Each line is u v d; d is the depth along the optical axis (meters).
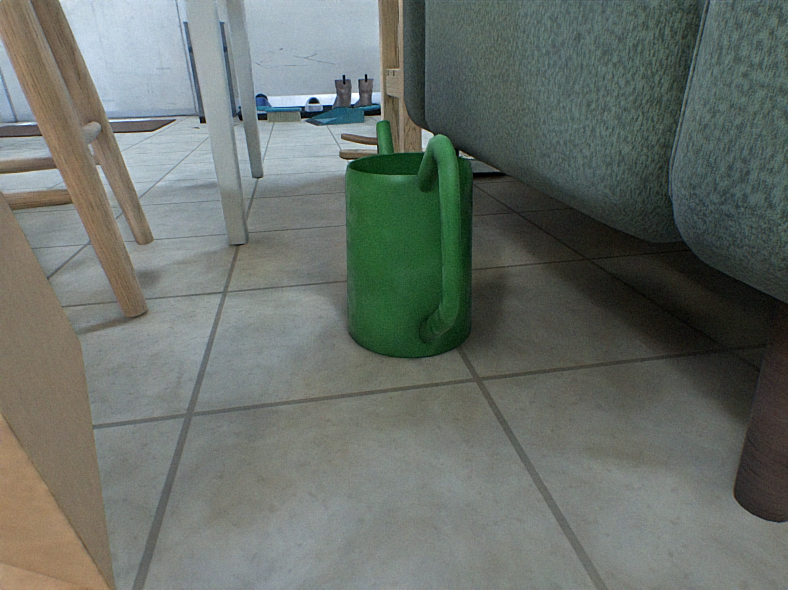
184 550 0.274
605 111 0.299
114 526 0.290
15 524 0.223
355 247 0.427
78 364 0.422
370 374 0.422
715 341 0.456
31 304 0.341
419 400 0.388
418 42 0.720
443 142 0.325
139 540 0.281
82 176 0.474
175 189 1.086
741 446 0.334
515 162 0.439
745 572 0.254
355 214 0.415
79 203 0.480
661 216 0.286
